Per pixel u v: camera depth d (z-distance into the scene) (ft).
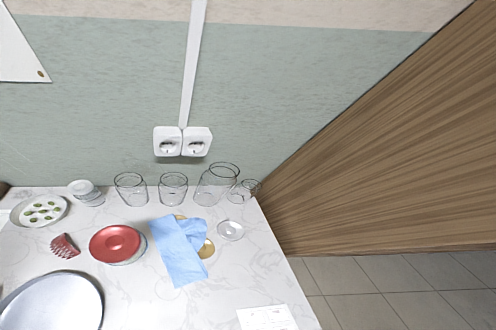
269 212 1.584
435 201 0.619
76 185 1.280
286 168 1.354
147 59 0.670
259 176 1.633
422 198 0.650
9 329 0.934
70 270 1.158
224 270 1.191
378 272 3.822
